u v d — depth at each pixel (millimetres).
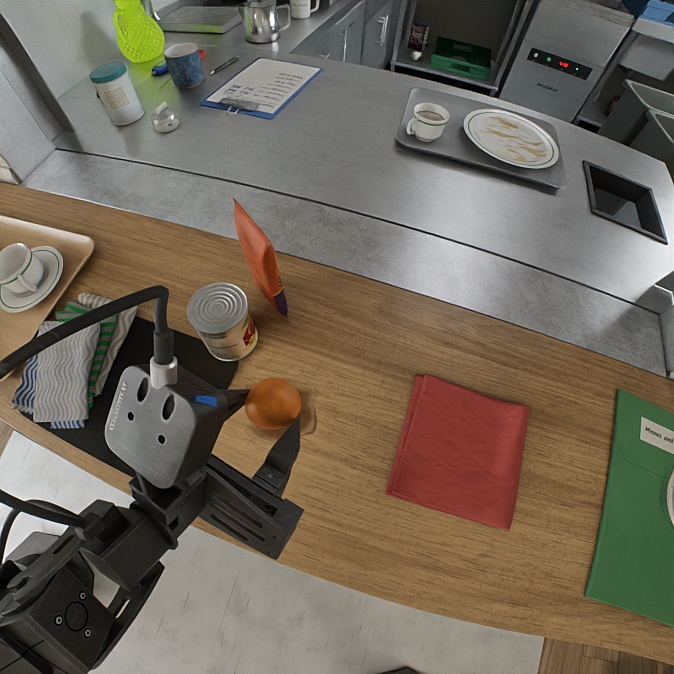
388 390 457
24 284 445
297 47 942
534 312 520
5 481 523
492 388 463
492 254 580
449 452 419
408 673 425
